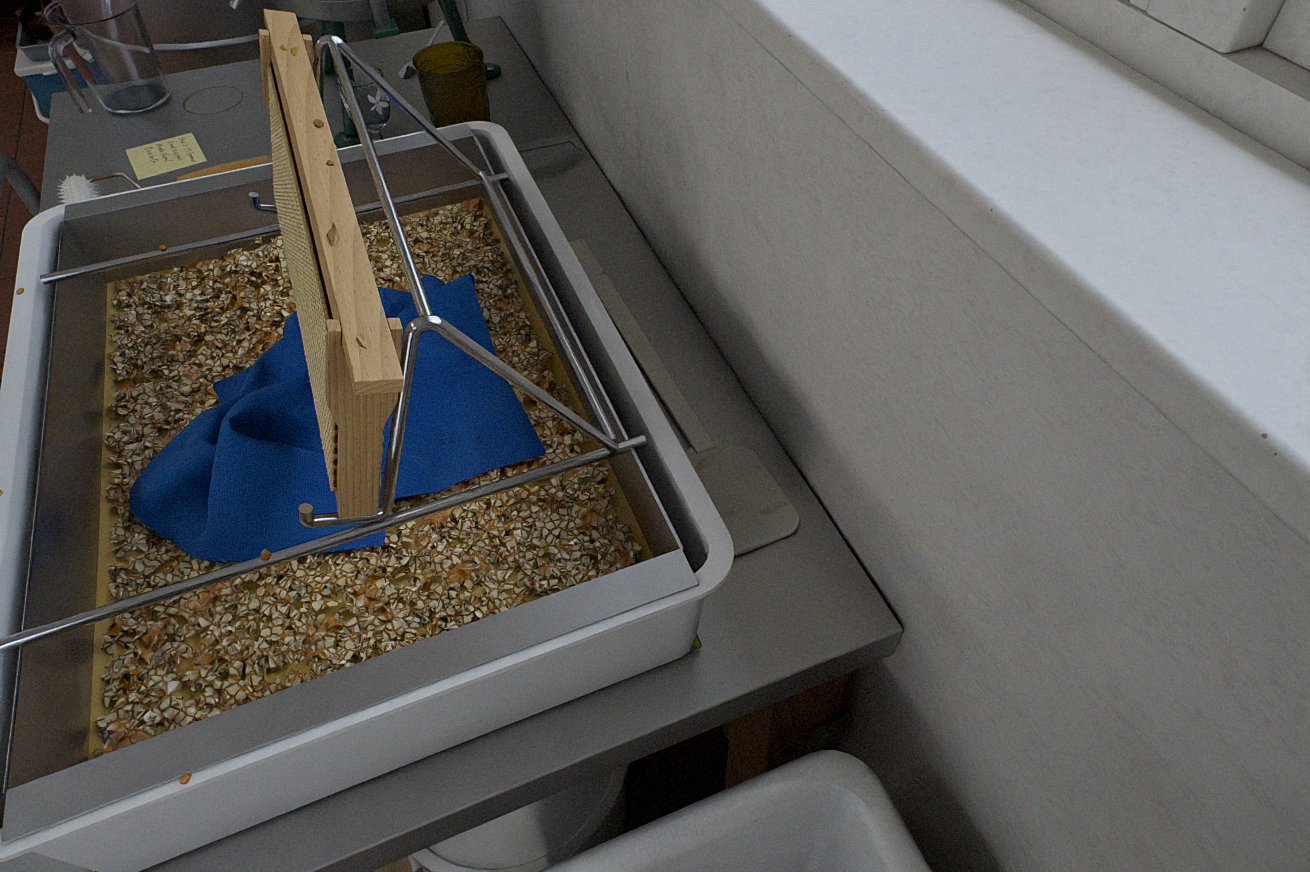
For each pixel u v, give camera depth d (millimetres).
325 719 457
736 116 631
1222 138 390
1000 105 415
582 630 489
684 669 596
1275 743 344
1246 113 393
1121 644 409
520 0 1156
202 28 1317
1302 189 362
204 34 1323
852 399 590
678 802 1196
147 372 716
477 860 926
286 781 503
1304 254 334
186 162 1042
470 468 638
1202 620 358
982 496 479
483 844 936
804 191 567
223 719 459
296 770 498
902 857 542
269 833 532
